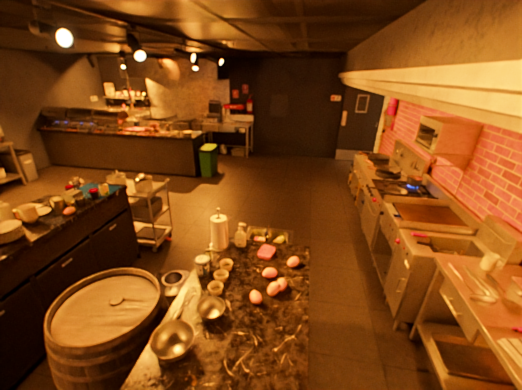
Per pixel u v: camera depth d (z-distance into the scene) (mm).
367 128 6974
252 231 2384
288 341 1311
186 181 5799
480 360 1985
